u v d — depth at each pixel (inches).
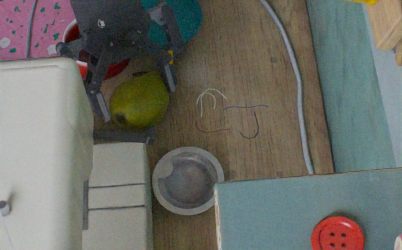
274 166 36.66
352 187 15.46
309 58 39.85
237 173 36.55
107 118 36.66
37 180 24.77
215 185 15.66
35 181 24.76
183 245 34.75
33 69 27.13
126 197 32.86
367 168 29.17
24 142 25.54
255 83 39.18
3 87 26.74
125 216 32.39
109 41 34.98
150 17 35.90
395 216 15.09
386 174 15.58
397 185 15.44
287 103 38.47
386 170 15.64
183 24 40.66
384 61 25.12
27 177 24.84
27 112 26.16
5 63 27.47
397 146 24.19
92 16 33.89
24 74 27.00
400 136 23.72
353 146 31.60
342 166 34.55
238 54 40.17
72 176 25.34
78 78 27.46
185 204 35.14
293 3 41.80
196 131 37.86
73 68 27.34
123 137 28.90
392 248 14.74
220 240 15.01
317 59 39.62
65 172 25.07
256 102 38.58
